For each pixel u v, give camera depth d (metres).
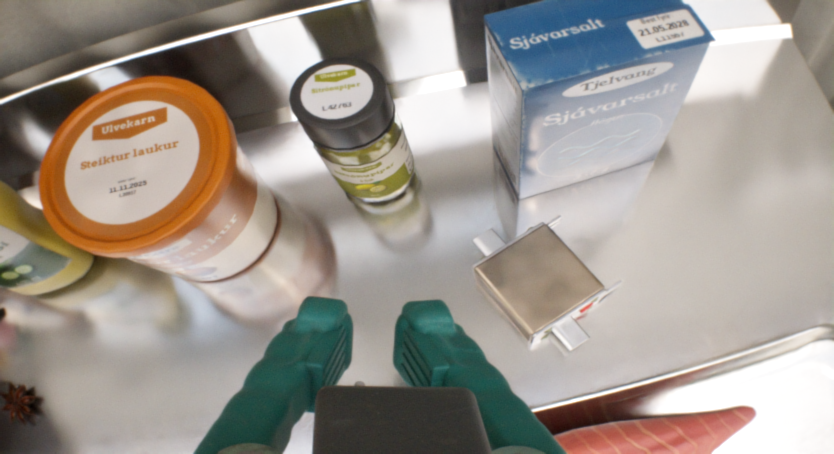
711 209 0.365
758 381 0.324
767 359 0.322
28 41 0.377
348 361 0.241
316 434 0.123
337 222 0.391
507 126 0.319
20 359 0.387
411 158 0.372
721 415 0.315
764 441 0.311
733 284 0.349
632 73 0.266
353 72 0.302
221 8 0.334
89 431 0.366
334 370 0.224
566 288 0.332
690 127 0.384
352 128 0.295
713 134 0.381
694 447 0.308
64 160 0.311
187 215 0.288
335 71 0.304
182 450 0.356
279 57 0.361
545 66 0.257
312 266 0.384
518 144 0.314
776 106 0.382
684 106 0.389
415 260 0.378
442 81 0.411
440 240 0.380
